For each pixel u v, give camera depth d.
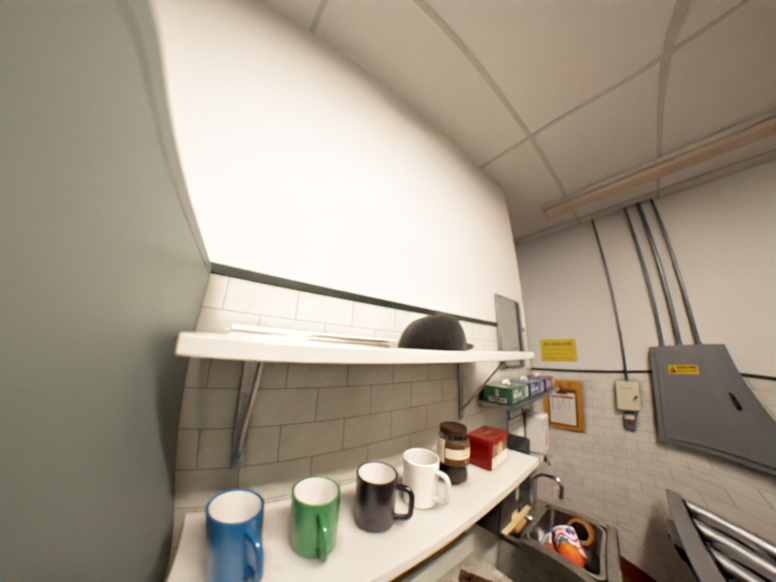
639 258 1.386
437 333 0.445
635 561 0.977
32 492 0.056
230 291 0.407
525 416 1.008
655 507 0.969
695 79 0.649
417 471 0.392
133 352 0.128
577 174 1.273
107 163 0.067
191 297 0.281
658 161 0.999
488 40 0.695
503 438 0.565
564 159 1.182
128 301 0.113
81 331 0.070
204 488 0.301
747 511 0.812
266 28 0.586
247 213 0.457
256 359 0.214
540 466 1.611
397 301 0.662
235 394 0.373
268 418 0.395
